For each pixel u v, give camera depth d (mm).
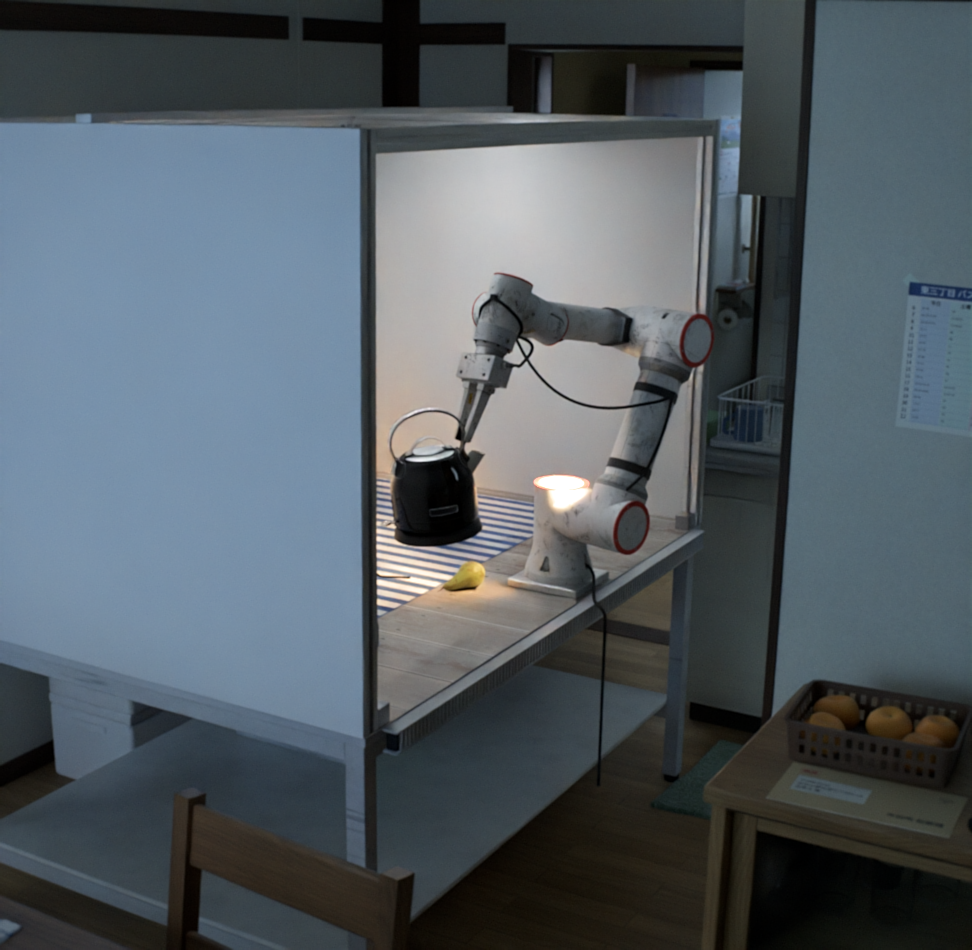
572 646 4884
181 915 2049
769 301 4477
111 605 2736
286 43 4425
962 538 2123
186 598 2638
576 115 3664
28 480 2776
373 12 4784
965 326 2056
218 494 2549
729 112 7563
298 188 2333
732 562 4081
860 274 2117
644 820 3721
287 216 2355
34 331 2685
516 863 3506
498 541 3601
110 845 3087
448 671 2804
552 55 5844
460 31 4784
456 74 4839
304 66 4517
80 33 3707
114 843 3096
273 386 2441
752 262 7972
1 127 2622
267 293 2407
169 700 2738
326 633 2497
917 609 2179
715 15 4366
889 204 2074
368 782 2561
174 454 2579
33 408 2728
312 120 3829
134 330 2565
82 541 2738
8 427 2772
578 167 3735
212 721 2695
